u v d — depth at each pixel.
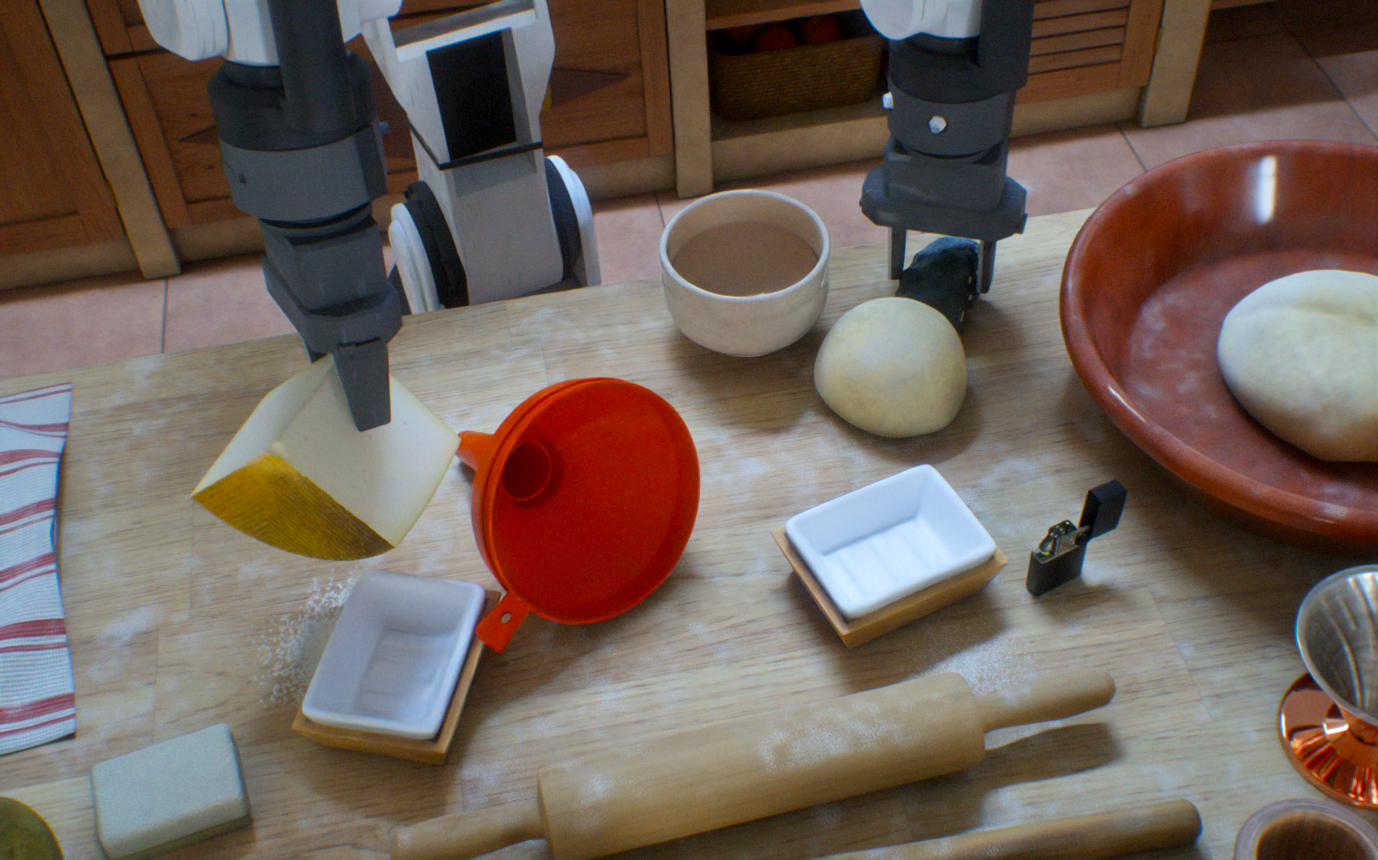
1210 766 0.981
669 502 1.099
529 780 0.995
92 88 2.376
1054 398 1.199
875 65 2.689
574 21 2.457
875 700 0.957
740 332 1.178
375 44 1.490
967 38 1.103
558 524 1.106
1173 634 1.049
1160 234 1.241
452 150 1.605
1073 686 0.975
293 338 1.281
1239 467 1.127
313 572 1.116
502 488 1.084
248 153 0.876
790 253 1.261
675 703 1.029
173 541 1.140
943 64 1.106
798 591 1.086
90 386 1.253
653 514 1.102
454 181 1.592
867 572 1.065
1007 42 1.071
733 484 1.154
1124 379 1.184
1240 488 1.014
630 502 1.106
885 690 0.966
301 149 0.872
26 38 2.304
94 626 1.092
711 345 1.197
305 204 0.889
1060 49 2.655
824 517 1.070
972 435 1.177
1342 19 3.006
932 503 1.087
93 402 1.241
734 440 1.184
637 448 1.095
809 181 2.743
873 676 1.036
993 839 0.926
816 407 1.203
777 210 1.241
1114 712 1.010
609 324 1.276
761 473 1.160
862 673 1.038
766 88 2.682
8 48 2.318
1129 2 2.615
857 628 1.017
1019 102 2.713
